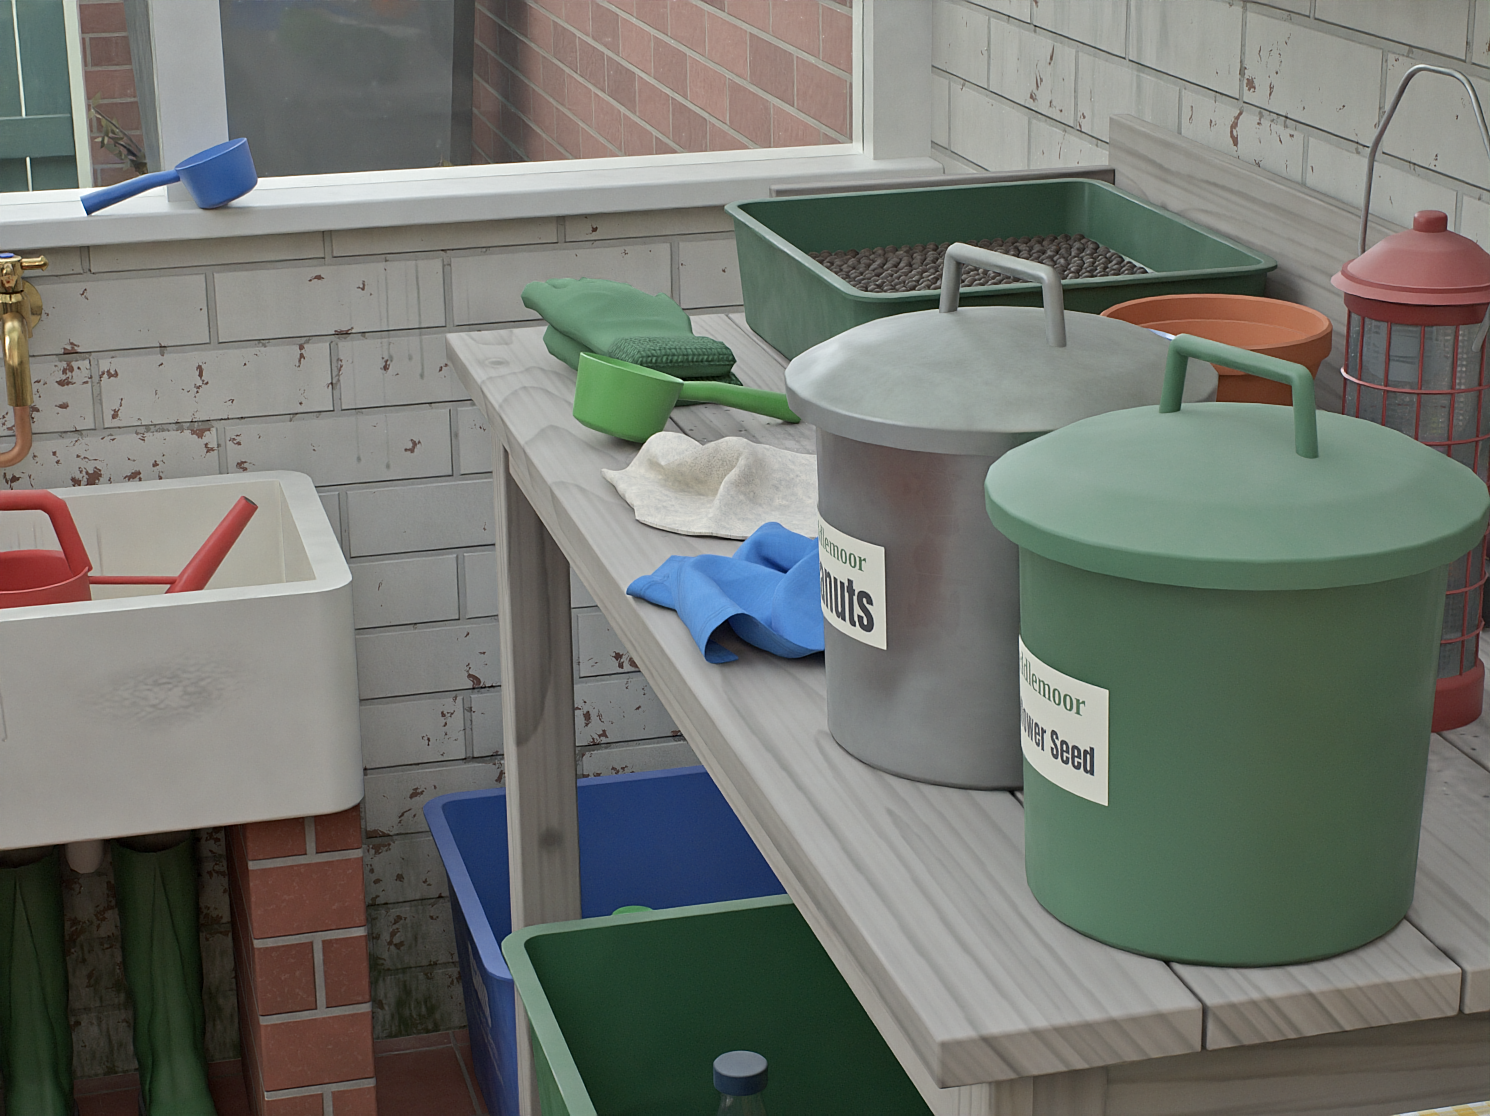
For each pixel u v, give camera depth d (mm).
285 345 2728
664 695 1692
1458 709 1392
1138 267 2135
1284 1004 1130
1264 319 1898
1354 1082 1185
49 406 2688
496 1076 2684
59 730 2375
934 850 1264
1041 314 1344
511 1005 2494
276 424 2749
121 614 2359
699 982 2307
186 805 2423
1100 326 1344
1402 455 1146
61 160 6611
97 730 2383
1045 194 2255
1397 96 1358
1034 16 2533
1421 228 1346
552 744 2247
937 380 1277
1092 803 1151
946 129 2797
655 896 2917
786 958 2321
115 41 6504
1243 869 1131
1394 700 1128
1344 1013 1139
